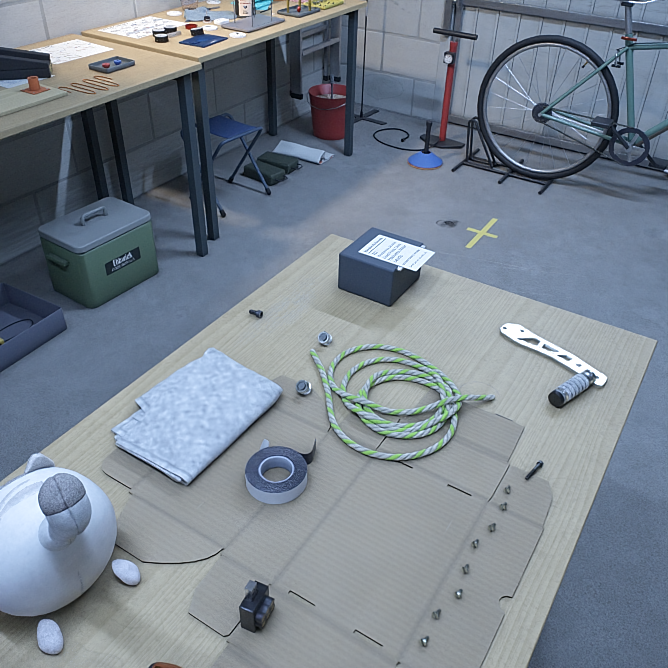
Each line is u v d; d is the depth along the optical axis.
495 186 3.396
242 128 2.992
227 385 0.971
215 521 0.818
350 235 2.954
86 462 0.891
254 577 0.759
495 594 0.750
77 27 2.627
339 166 3.541
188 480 0.852
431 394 1.010
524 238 2.975
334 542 0.799
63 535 0.601
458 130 4.004
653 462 1.939
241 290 2.588
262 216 3.073
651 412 2.106
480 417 0.974
